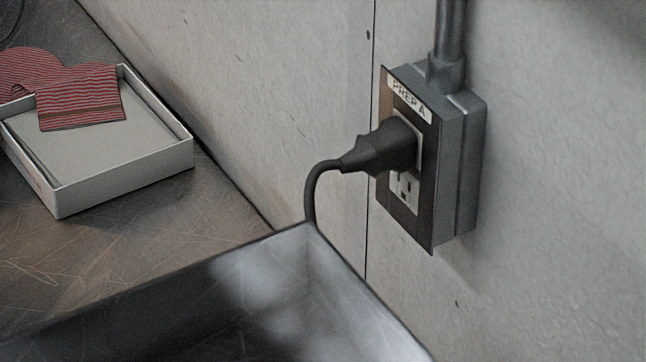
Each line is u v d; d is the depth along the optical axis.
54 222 1.298
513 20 0.854
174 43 1.367
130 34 1.471
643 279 0.824
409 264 1.082
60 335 0.669
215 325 0.722
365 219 1.121
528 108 0.871
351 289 0.694
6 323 1.199
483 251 0.977
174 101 1.421
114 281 1.239
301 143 1.184
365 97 1.052
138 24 1.439
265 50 1.186
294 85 1.158
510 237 0.939
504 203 0.932
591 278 0.871
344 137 1.109
